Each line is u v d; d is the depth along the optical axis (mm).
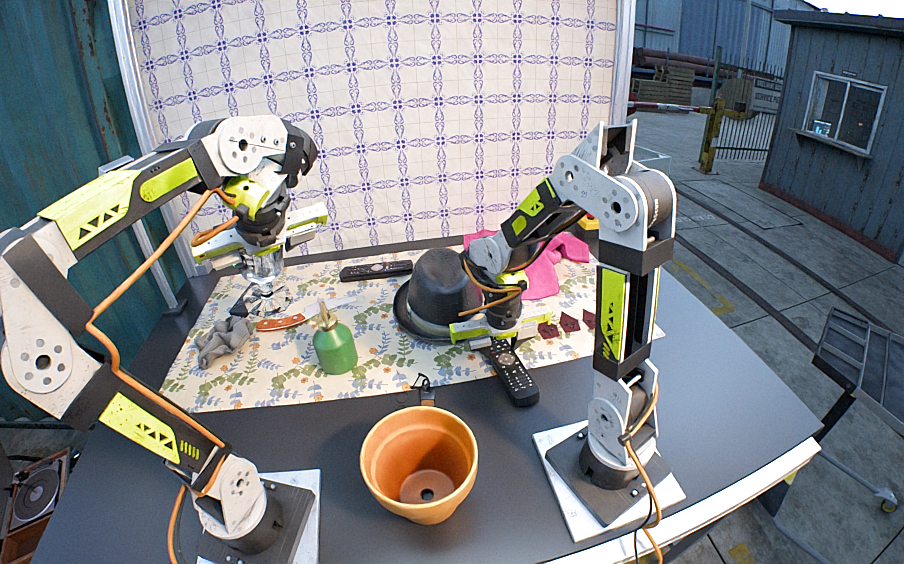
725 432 521
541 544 409
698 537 777
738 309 2182
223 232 412
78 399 180
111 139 792
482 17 846
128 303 1142
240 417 579
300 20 757
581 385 644
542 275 902
